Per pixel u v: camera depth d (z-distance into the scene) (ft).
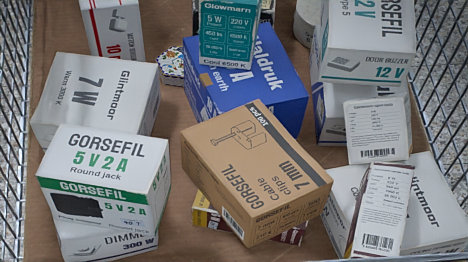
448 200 1.934
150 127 2.236
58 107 2.081
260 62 2.058
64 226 1.867
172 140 2.263
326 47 1.868
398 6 1.926
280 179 1.778
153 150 1.671
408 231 1.881
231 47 1.948
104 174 1.637
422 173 1.979
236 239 2.078
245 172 1.787
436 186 1.957
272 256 2.051
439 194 1.944
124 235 1.888
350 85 2.167
